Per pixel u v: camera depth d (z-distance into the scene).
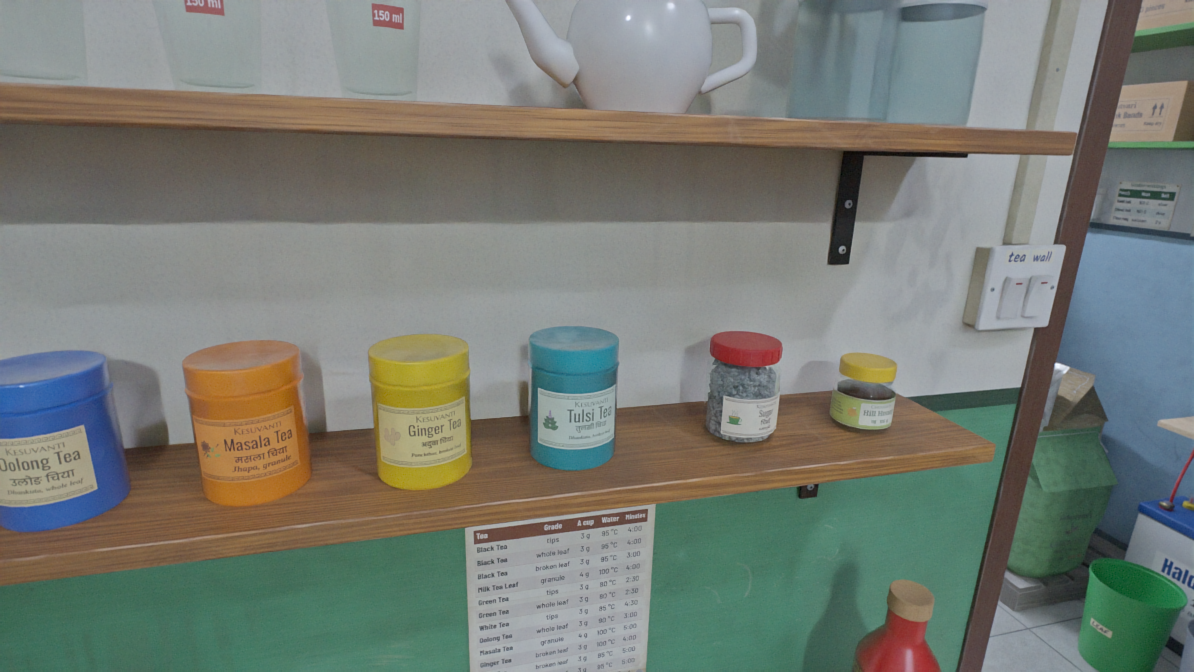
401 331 0.551
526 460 0.512
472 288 0.557
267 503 0.441
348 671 0.629
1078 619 2.079
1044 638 1.992
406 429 0.448
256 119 0.338
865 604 0.798
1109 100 0.675
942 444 0.562
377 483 0.471
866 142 0.438
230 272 0.503
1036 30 0.635
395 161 0.512
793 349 0.663
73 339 0.487
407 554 0.611
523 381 0.594
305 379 0.541
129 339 0.497
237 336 0.517
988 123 0.650
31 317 0.475
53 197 0.459
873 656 0.653
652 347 0.619
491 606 0.646
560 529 0.643
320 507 0.438
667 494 0.487
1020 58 0.639
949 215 0.669
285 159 0.491
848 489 0.737
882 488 0.751
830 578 0.769
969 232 0.682
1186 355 2.094
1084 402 2.251
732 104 0.573
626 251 0.585
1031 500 2.046
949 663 0.874
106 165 0.462
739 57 0.563
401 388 0.440
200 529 0.409
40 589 0.531
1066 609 2.124
